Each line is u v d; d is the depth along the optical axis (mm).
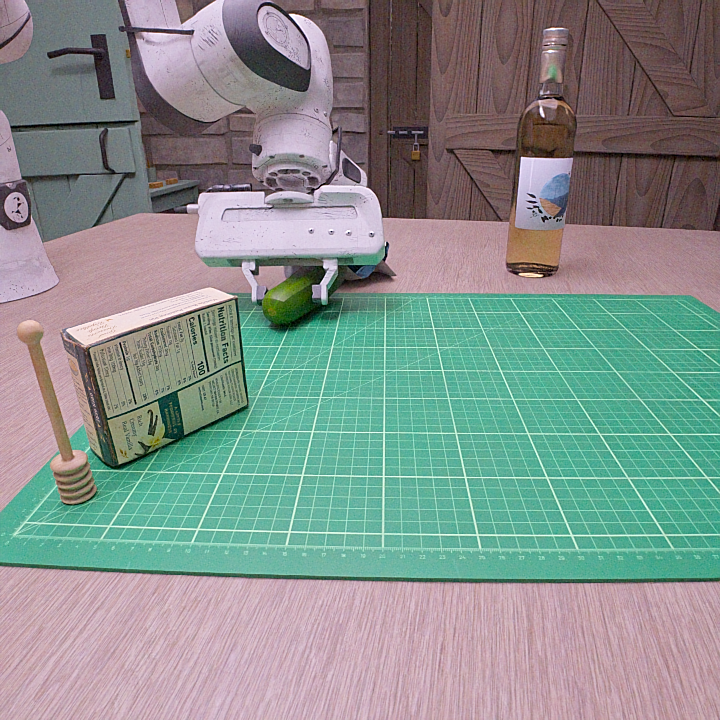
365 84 2230
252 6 484
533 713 198
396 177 2468
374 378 452
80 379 317
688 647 221
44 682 209
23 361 496
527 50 1321
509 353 496
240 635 231
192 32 496
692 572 255
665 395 419
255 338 535
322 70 580
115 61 1361
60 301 660
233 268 790
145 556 270
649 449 352
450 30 1351
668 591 249
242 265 564
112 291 695
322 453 353
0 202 633
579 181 1410
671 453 347
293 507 304
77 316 608
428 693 206
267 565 265
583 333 540
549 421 386
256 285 562
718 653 217
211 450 357
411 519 294
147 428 342
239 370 392
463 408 405
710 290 680
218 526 290
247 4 482
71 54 1353
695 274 749
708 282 713
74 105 1405
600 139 1339
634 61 1266
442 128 1453
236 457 349
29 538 280
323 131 570
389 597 250
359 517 296
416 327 558
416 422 387
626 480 322
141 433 340
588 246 906
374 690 208
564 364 474
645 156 1342
